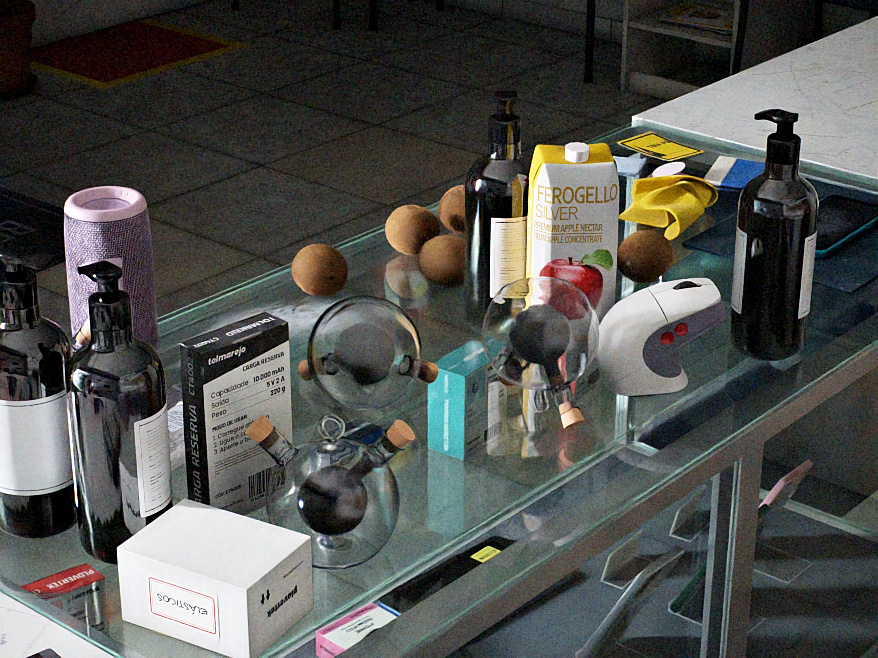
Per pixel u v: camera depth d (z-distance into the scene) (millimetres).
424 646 1316
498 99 1687
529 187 1686
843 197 2065
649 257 1851
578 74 5752
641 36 5581
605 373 1651
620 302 1662
